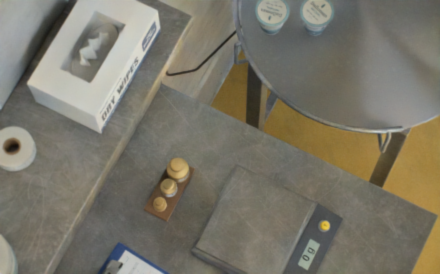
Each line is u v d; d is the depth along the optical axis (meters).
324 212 2.212
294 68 2.361
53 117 1.710
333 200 2.263
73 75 1.647
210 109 2.331
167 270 2.217
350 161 3.171
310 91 2.343
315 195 2.266
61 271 2.218
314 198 2.264
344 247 2.230
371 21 2.396
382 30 2.389
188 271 2.216
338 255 2.224
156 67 1.736
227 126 2.318
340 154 3.178
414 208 2.256
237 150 2.300
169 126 2.319
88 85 1.641
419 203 3.128
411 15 2.400
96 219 2.253
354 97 2.337
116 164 2.292
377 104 2.332
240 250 2.166
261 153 2.297
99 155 1.689
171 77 2.723
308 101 2.335
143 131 2.316
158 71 1.734
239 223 2.184
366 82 2.349
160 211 2.242
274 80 2.352
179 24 1.761
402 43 2.378
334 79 2.351
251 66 2.316
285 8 2.321
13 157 1.661
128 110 1.713
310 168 2.286
